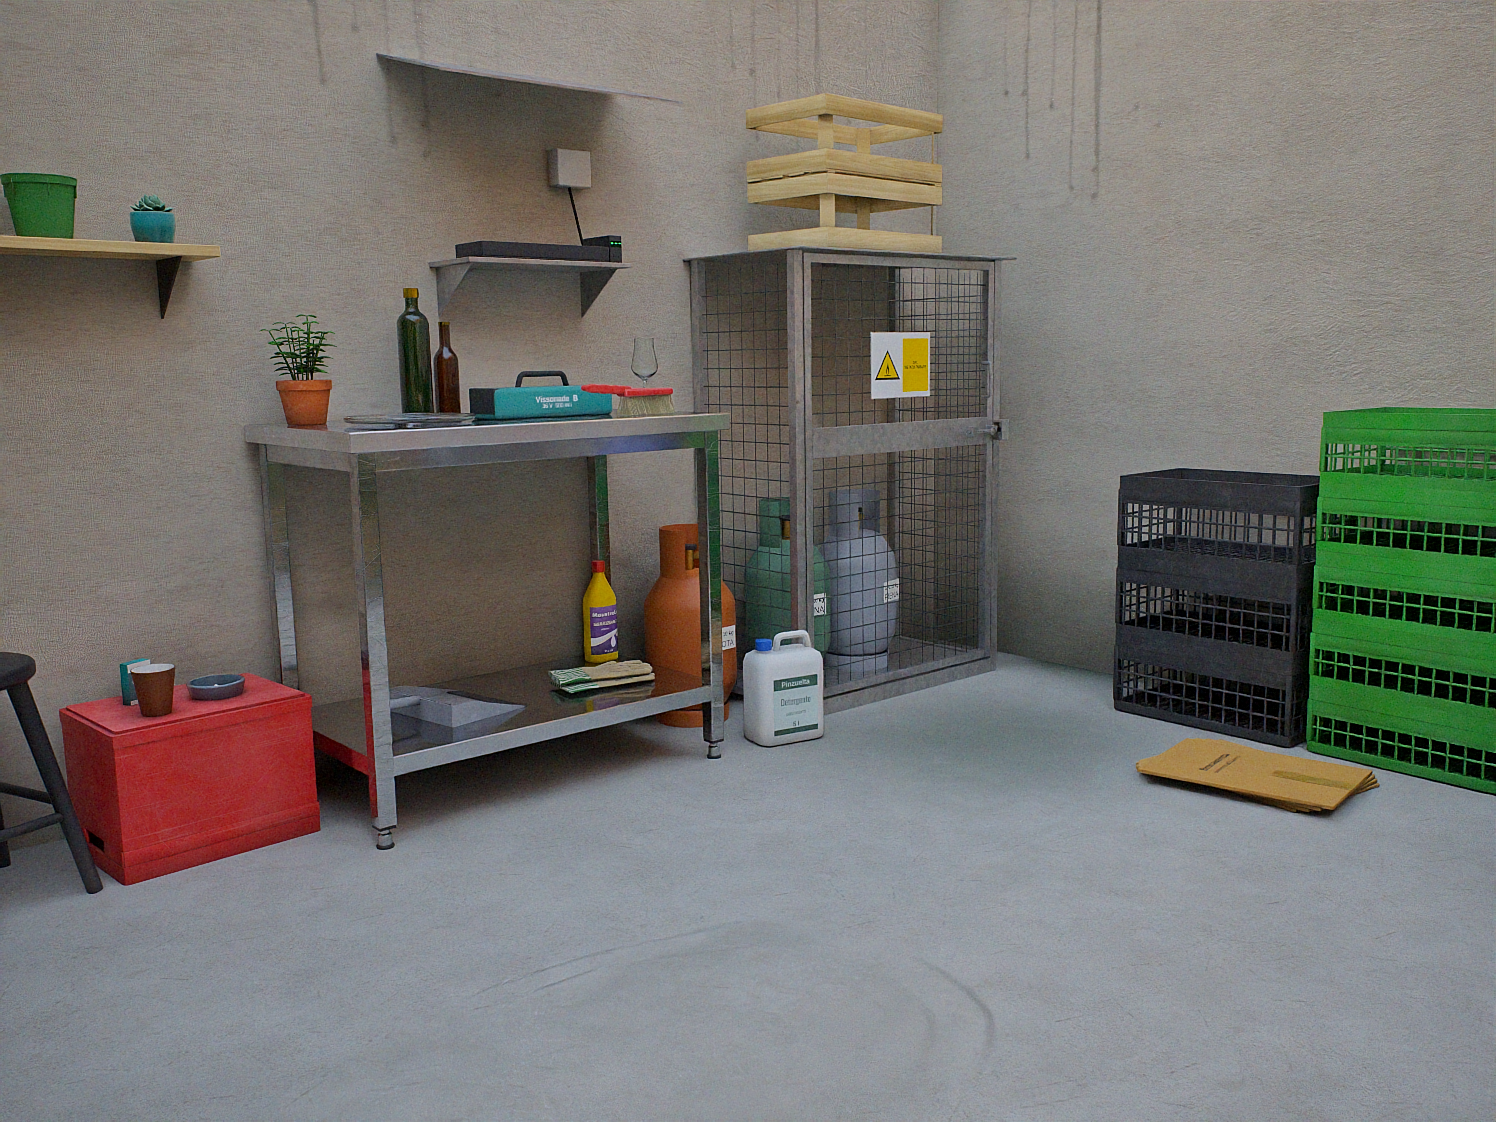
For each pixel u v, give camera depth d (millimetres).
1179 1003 1985
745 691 3352
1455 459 3138
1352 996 2001
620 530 3619
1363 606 3260
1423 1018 1935
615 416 3012
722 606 3466
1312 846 2598
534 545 3443
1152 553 3449
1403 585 2973
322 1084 1806
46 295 2642
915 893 2400
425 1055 1874
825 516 4131
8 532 2641
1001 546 4268
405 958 2179
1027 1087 1765
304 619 3057
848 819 2787
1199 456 3697
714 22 3648
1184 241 3659
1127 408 3855
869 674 3862
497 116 3245
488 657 3388
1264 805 2834
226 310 2870
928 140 4257
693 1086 1781
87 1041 1938
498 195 3269
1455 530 3206
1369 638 3046
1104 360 3896
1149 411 3801
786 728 3315
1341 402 3379
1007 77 4047
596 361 3509
